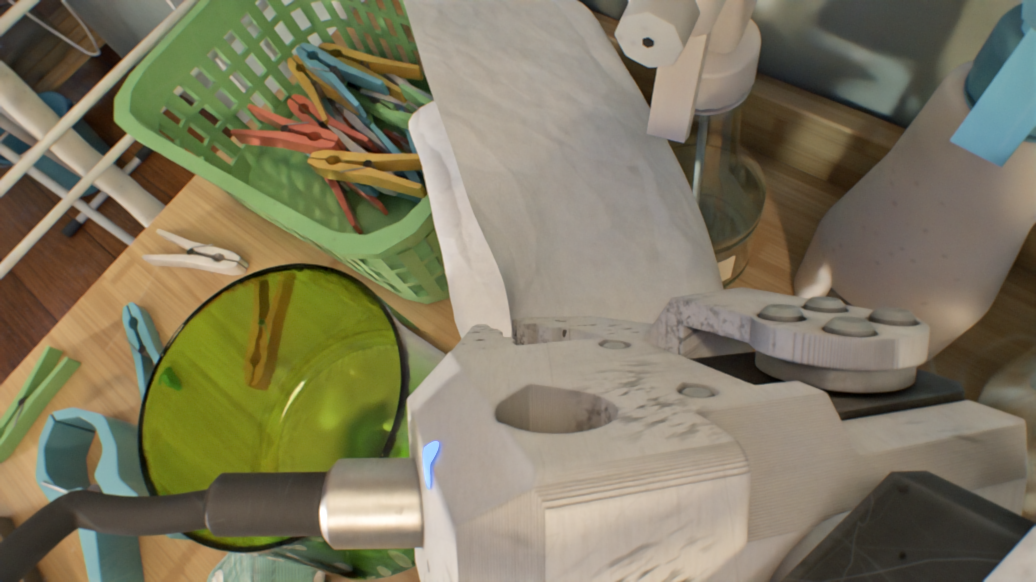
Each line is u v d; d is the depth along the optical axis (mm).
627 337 89
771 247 327
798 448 60
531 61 205
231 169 406
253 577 273
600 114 204
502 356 80
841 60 287
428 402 76
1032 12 94
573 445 53
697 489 51
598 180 188
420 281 315
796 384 67
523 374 72
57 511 74
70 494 76
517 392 67
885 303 243
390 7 366
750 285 321
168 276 401
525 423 69
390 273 302
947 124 175
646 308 184
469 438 61
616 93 217
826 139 310
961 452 64
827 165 324
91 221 1599
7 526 343
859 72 286
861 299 253
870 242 230
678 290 190
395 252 281
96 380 379
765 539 54
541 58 209
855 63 284
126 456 327
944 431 66
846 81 295
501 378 71
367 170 335
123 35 1425
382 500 73
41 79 1659
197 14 354
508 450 54
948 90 172
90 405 373
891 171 207
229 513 74
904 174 200
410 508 73
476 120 172
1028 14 95
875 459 61
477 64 191
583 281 175
